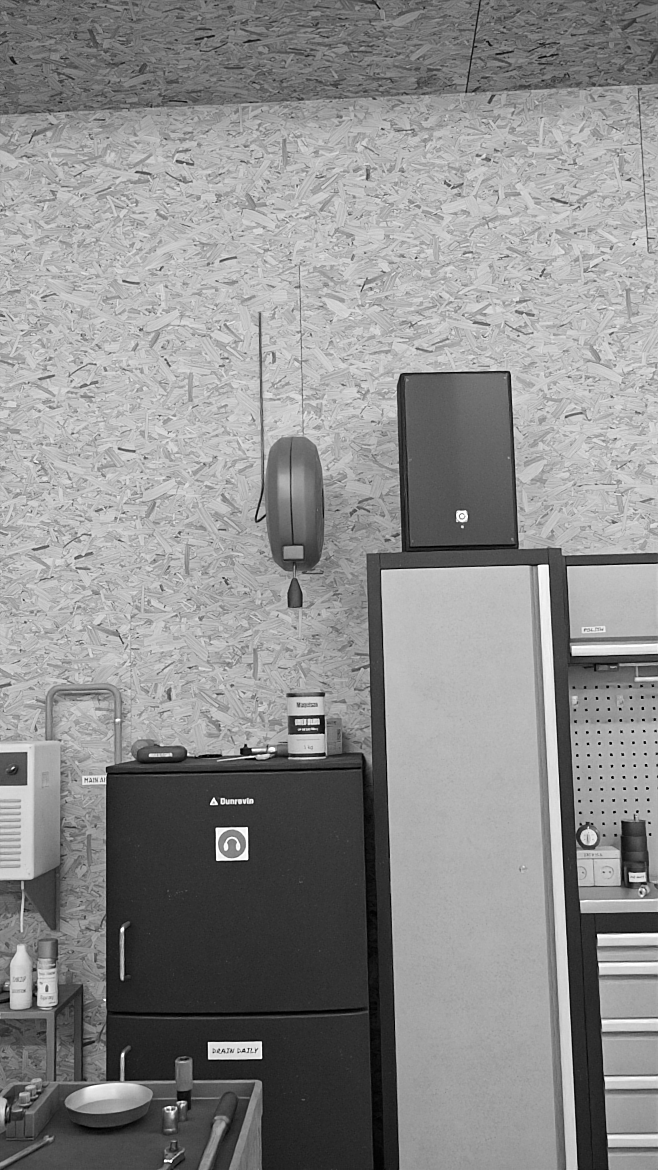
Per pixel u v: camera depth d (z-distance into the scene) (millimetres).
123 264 4048
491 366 3942
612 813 3709
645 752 3728
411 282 3991
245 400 3968
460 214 4013
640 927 3250
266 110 4093
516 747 3326
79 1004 3720
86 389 3999
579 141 4025
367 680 3832
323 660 3847
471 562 3397
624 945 3265
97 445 3973
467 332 3960
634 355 3923
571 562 3563
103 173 4093
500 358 3944
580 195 4001
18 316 4043
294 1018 3090
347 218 4030
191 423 3967
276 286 4012
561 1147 3208
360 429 3937
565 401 3915
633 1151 3188
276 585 3885
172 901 3143
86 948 3770
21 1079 3729
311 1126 3058
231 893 3132
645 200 3988
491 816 3306
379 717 3355
